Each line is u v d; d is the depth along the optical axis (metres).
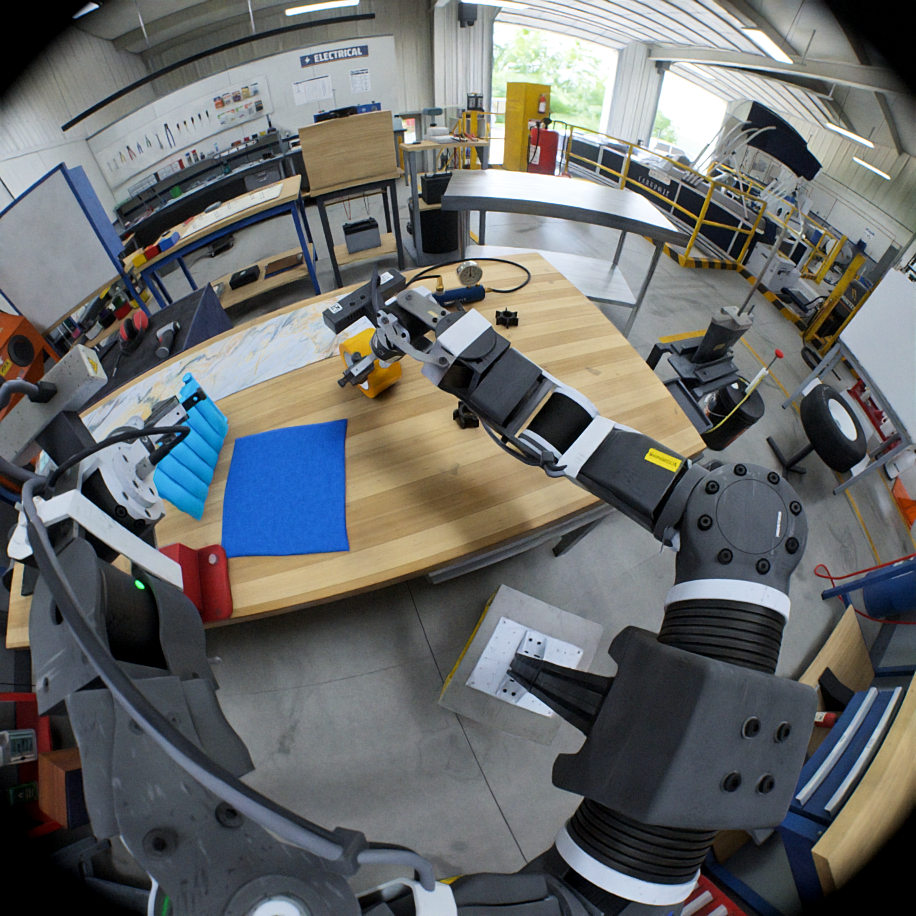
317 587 0.446
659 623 1.169
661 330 2.109
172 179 2.483
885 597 0.822
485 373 0.351
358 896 0.055
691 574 0.187
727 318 0.877
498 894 0.064
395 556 0.473
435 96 4.490
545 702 0.363
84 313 1.673
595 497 0.517
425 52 3.680
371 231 2.149
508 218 3.033
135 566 0.139
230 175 2.593
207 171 2.696
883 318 0.773
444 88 4.586
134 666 0.070
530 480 0.533
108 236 1.084
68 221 0.785
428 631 1.200
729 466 0.208
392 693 1.068
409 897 0.063
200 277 2.778
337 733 0.963
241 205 1.588
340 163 1.519
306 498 0.515
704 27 1.563
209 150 2.456
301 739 0.931
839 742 0.279
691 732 0.095
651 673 0.159
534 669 0.511
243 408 0.614
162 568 0.134
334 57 2.066
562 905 0.060
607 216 1.198
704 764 0.082
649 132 6.114
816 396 1.103
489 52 3.877
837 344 1.165
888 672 0.536
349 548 0.478
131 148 1.745
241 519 0.493
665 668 0.148
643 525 0.264
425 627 1.208
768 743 0.078
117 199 2.165
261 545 0.472
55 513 0.077
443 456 0.556
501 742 0.962
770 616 0.131
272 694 1.021
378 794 0.828
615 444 0.294
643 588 1.254
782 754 0.072
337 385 0.636
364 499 0.518
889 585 0.816
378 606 1.247
